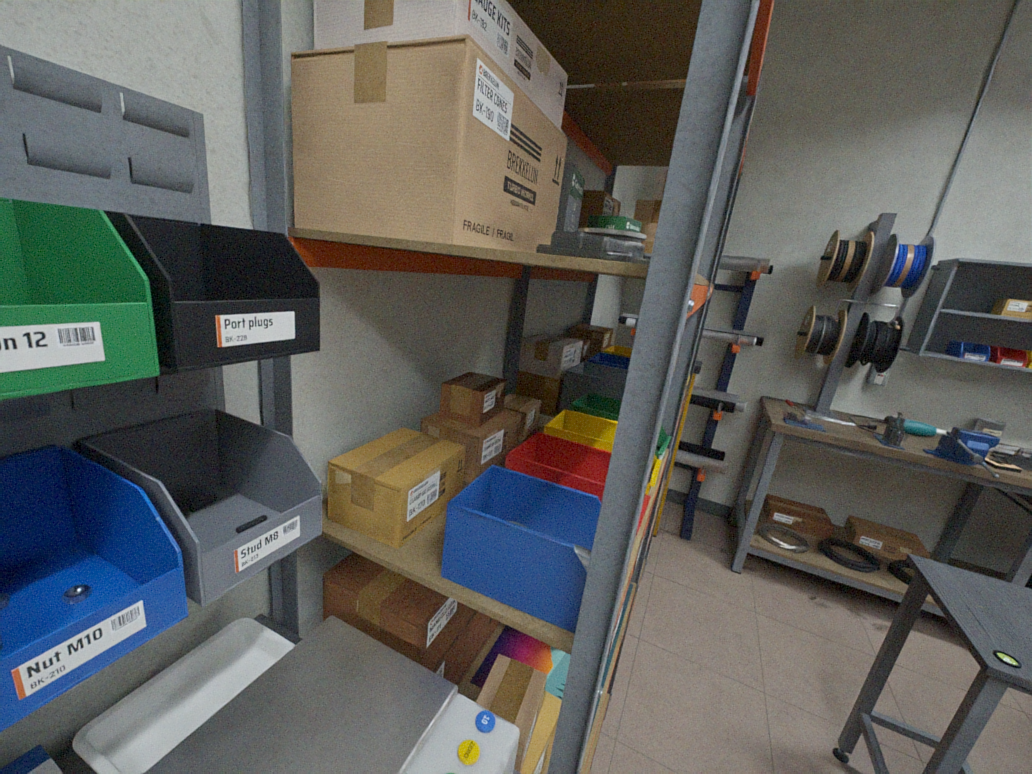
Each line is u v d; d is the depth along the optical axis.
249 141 0.546
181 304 0.333
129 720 0.544
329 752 0.446
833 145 2.353
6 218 0.368
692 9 0.777
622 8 0.798
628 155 1.749
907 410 2.458
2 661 0.285
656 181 1.208
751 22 0.313
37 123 0.379
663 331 0.401
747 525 2.367
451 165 0.494
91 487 0.422
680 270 0.384
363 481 0.692
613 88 1.157
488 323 1.273
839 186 2.379
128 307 0.304
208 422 0.563
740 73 0.325
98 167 0.416
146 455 0.506
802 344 2.376
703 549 2.629
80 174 0.410
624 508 0.454
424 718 0.490
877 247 2.182
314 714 0.481
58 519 0.446
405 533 0.702
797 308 2.578
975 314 2.111
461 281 1.089
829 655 1.951
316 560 0.844
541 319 1.662
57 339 0.274
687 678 1.753
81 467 0.422
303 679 0.517
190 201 0.497
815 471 2.718
